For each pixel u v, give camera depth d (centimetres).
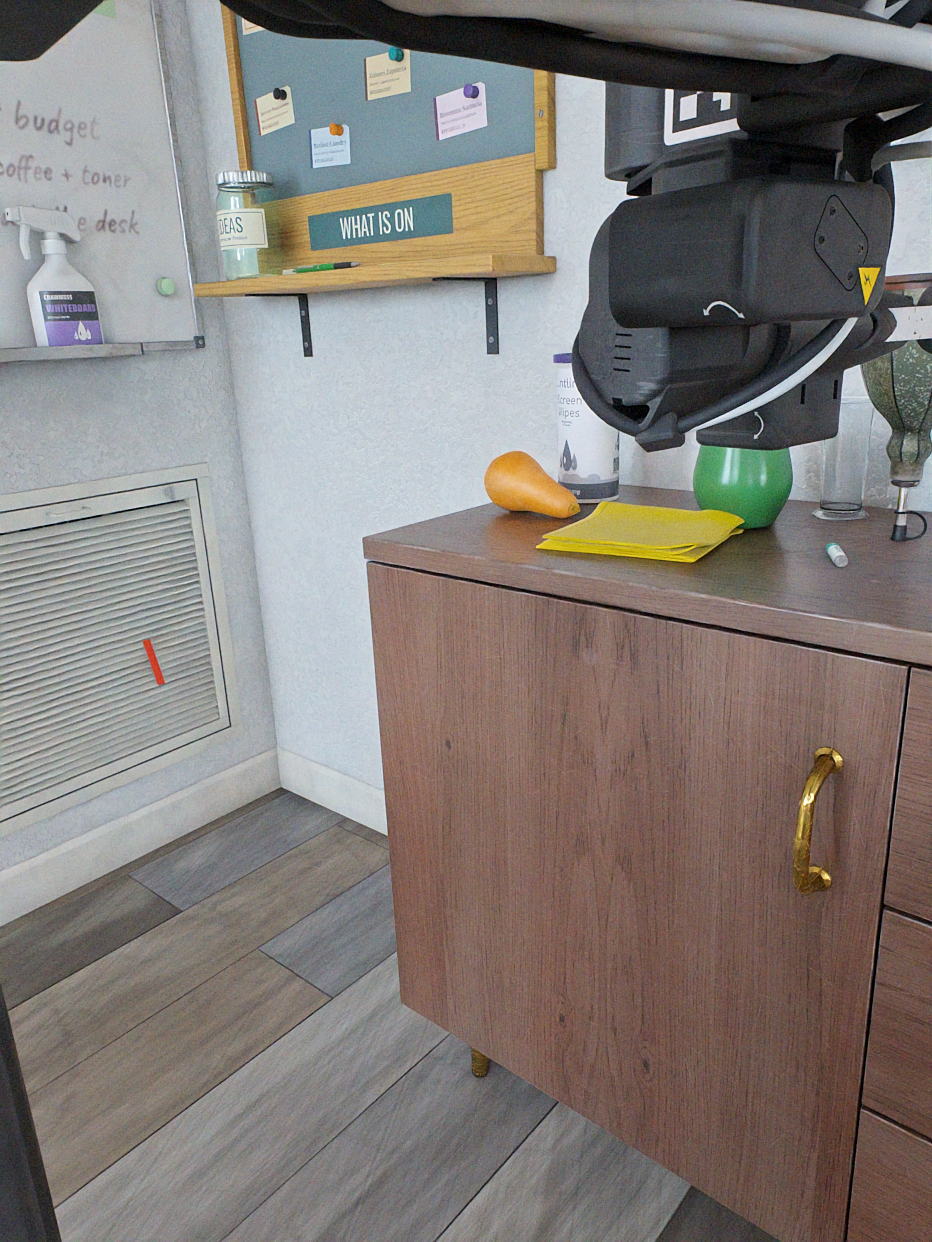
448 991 104.1
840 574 72.3
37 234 136.3
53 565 148.5
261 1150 107.9
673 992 81.8
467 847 95.1
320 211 139.1
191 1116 113.1
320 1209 100.5
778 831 70.2
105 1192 103.8
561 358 100.2
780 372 30.7
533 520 96.7
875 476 98.3
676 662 72.2
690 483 112.8
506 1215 98.9
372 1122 110.9
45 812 154.3
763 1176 80.7
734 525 85.8
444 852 97.9
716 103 26.9
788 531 86.9
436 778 95.4
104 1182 105.0
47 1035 127.3
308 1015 128.5
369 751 170.8
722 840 73.9
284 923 148.5
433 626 89.5
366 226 133.8
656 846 78.5
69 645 152.6
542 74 109.2
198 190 156.0
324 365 150.4
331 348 148.2
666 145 28.6
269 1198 102.0
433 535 91.9
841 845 67.1
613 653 76.0
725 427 37.5
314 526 163.5
